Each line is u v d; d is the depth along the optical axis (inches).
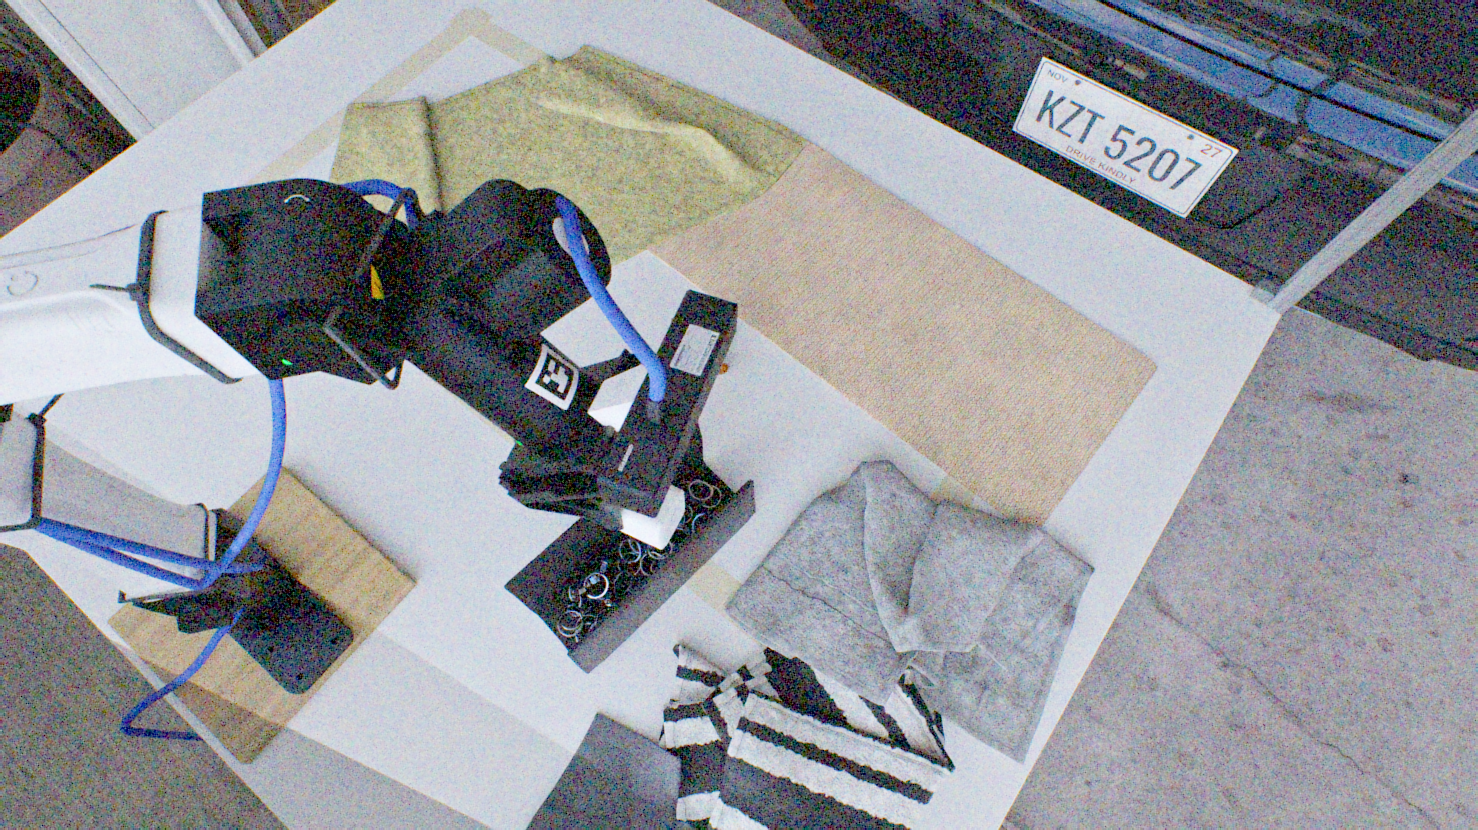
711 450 31.79
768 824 24.73
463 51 41.46
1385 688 55.36
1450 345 46.82
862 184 37.39
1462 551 59.47
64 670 56.38
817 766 25.15
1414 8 34.91
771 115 39.43
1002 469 31.25
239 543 21.53
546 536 30.31
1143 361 33.27
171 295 12.57
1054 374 33.04
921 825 26.07
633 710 27.64
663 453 14.52
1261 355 66.69
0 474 16.59
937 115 56.47
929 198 37.16
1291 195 42.38
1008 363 33.27
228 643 28.18
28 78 58.78
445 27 42.24
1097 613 28.96
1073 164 50.31
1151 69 42.17
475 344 15.61
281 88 40.41
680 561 26.80
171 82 51.95
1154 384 32.94
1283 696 55.18
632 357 17.98
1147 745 53.89
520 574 24.82
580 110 38.74
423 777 26.77
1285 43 38.84
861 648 26.87
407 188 14.83
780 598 28.85
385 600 28.79
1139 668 56.03
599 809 26.02
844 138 38.76
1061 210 36.81
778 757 25.34
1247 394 65.14
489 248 13.42
